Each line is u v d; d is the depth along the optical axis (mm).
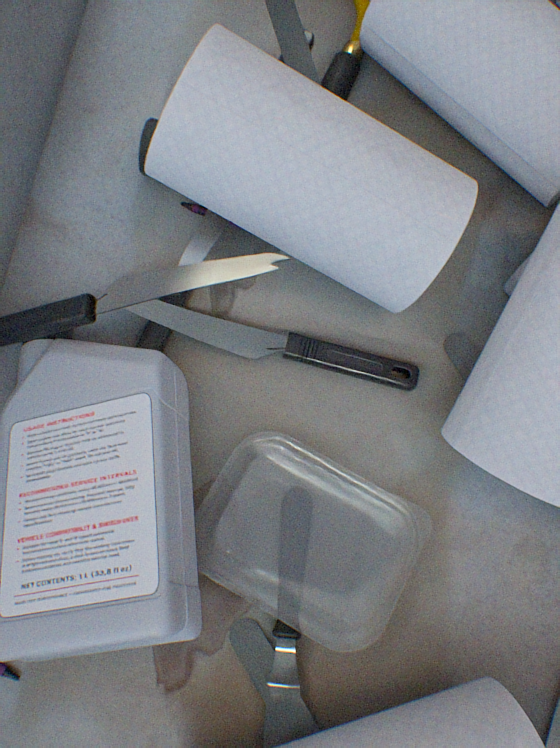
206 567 550
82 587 451
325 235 513
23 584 465
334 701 526
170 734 516
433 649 538
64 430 502
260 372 597
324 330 609
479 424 489
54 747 511
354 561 555
